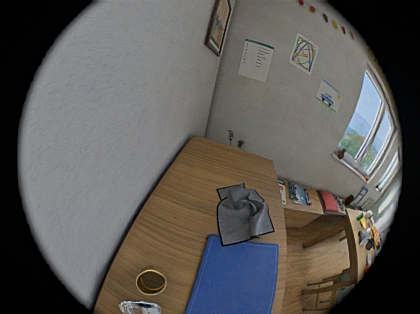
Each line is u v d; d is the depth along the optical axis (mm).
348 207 861
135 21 69
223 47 592
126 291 93
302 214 878
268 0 222
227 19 364
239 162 513
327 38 232
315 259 697
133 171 235
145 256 182
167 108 302
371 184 642
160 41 147
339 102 508
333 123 636
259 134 940
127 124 178
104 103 111
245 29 467
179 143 495
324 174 949
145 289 110
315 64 445
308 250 826
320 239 685
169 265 183
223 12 278
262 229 288
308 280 494
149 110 228
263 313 82
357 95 353
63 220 54
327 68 409
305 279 520
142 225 239
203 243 243
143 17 73
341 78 381
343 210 811
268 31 428
